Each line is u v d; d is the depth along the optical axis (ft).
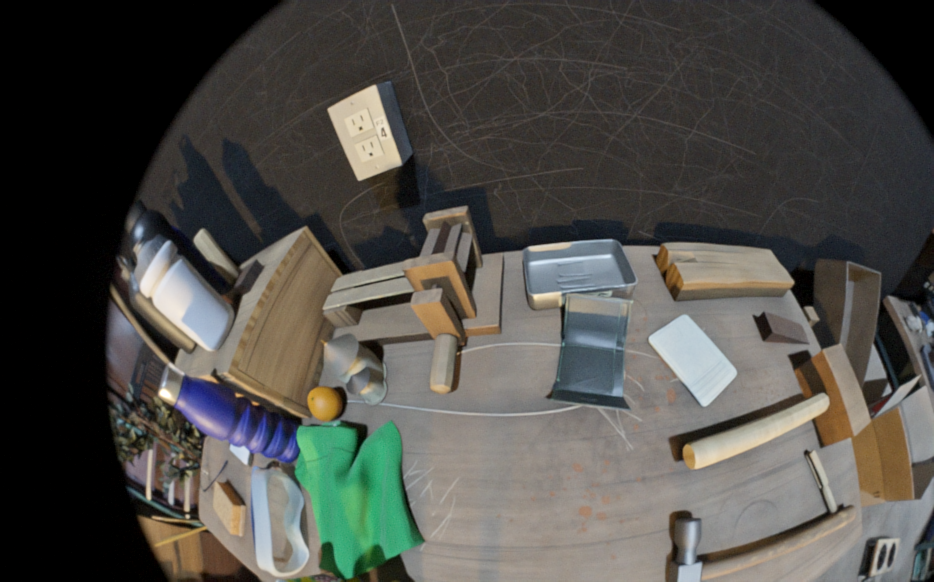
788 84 0.408
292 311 0.857
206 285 0.421
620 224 1.330
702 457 0.687
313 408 0.807
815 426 0.801
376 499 0.769
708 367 0.975
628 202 1.200
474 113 0.754
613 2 0.323
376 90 0.478
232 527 0.491
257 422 0.623
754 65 0.408
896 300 1.464
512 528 0.750
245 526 0.585
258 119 0.348
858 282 1.240
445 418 0.944
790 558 0.550
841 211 0.932
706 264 1.102
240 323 0.590
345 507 0.644
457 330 0.953
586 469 0.841
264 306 0.679
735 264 1.110
